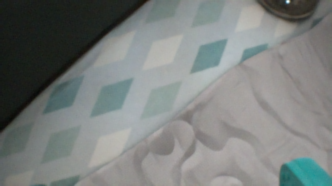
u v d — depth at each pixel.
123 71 0.195
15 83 0.474
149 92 0.195
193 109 0.195
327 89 0.214
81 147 0.185
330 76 0.215
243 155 0.198
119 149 0.189
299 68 0.211
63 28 0.456
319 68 0.214
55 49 0.503
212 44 0.205
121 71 0.194
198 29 0.205
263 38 0.211
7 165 0.177
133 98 0.194
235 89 0.201
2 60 0.370
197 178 0.192
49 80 0.607
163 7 0.203
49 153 0.182
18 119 0.183
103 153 0.187
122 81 0.194
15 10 0.301
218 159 0.196
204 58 0.203
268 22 0.214
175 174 0.190
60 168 0.182
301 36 0.210
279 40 0.213
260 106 0.203
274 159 0.201
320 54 0.215
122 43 0.196
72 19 0.455
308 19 0.220
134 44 0.197
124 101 0.193
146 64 0.197
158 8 0.203
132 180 0.186
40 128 0.183
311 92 0.211
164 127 0.190
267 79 0.205
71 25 0.472
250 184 0.197
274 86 0.205
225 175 0.195
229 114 0.200
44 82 0.604
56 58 0.545
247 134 0.200
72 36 0.518
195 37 0.204
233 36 0.208
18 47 0.381
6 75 0.419
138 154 0.188
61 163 0.182
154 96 0.196
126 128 0.191
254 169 0.198
